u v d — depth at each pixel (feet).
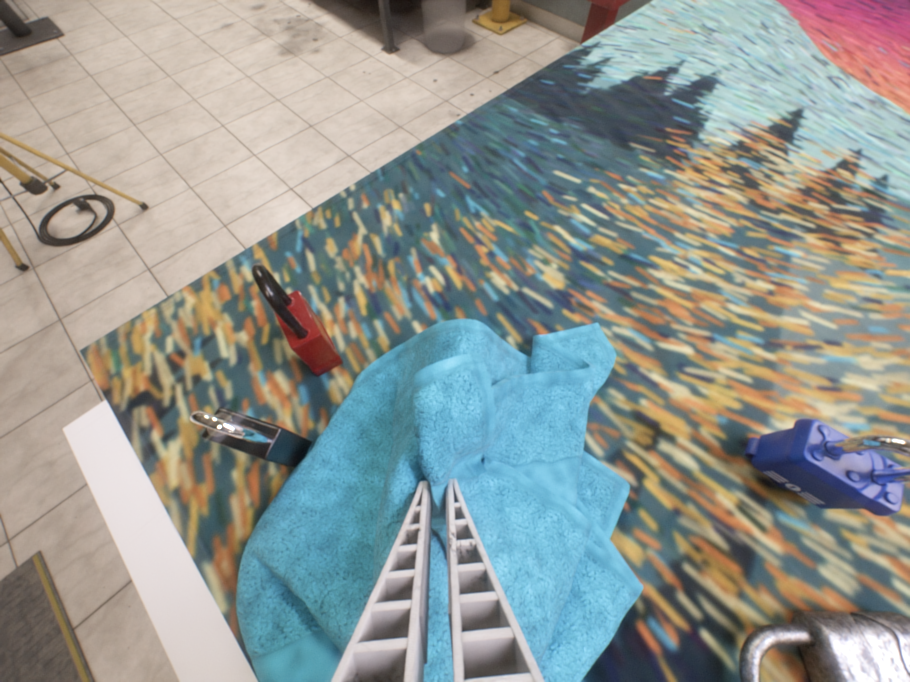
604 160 1.174
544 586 0.523
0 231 3.841
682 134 1.237
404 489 0.517
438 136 1.236
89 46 6.525
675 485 0.711
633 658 0.588
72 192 4.726
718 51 1.499
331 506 0.648
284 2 7.347
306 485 0.661
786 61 1.460
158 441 0.754
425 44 6.532
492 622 0.328
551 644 0.546
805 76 1.407
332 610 0.518
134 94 5.795
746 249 0.995
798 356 0.842
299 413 0.782
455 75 6.036
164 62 6.257
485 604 0.325
